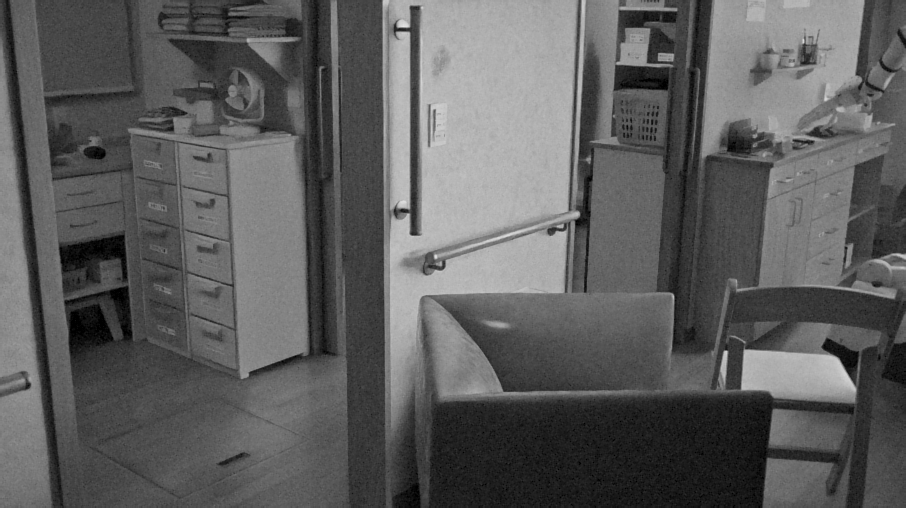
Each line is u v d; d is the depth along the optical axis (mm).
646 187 4221
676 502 1879
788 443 3233
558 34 2978
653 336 2445
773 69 4213
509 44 2784
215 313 3722
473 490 1836
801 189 4210
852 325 2425
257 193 3612
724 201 4018
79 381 3676
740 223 3991
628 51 5795
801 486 2942
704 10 3806
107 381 3680
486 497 1842
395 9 2381
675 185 3955
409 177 2474
